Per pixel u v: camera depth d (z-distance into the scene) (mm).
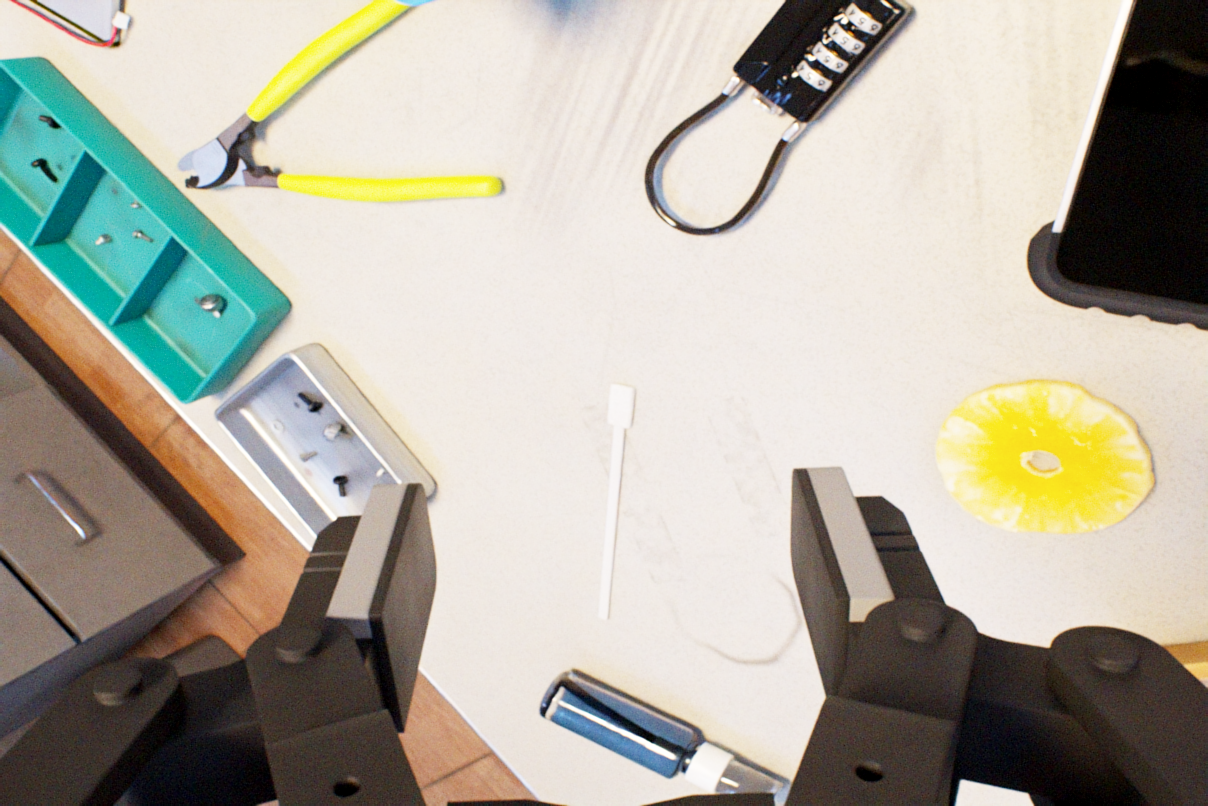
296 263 616
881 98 440
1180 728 120
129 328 674
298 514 664
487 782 1990
